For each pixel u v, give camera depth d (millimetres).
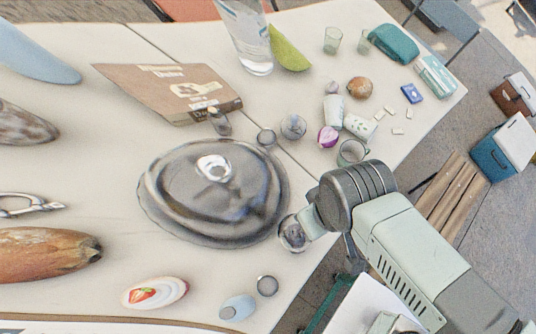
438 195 1339
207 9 831
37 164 427
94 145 458
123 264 439
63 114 453
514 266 2205
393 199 257
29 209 406
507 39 3274
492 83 2679
